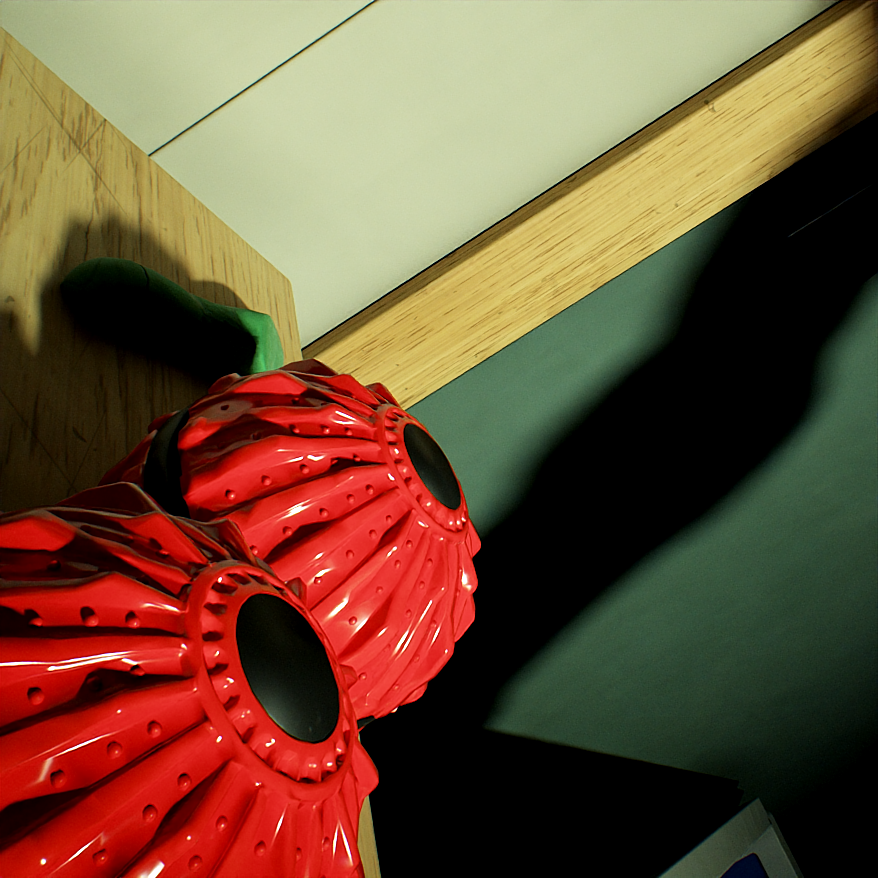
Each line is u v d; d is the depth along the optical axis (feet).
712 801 3.109
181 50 1.275
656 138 1.517
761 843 2.940
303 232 1.484
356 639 0.648
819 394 2.058
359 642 0.646
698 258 1.739
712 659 2.583
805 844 3.553
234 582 0.460
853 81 1.554
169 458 0.676
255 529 0.636
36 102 1.038
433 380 1.677
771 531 2.308
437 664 0.699
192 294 1.011
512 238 1.548
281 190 1.432
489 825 2.781
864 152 1.702
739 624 2.516
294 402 0.701
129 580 0.420
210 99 1.323
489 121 1.461
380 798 2.526
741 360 1.928
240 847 0.397
